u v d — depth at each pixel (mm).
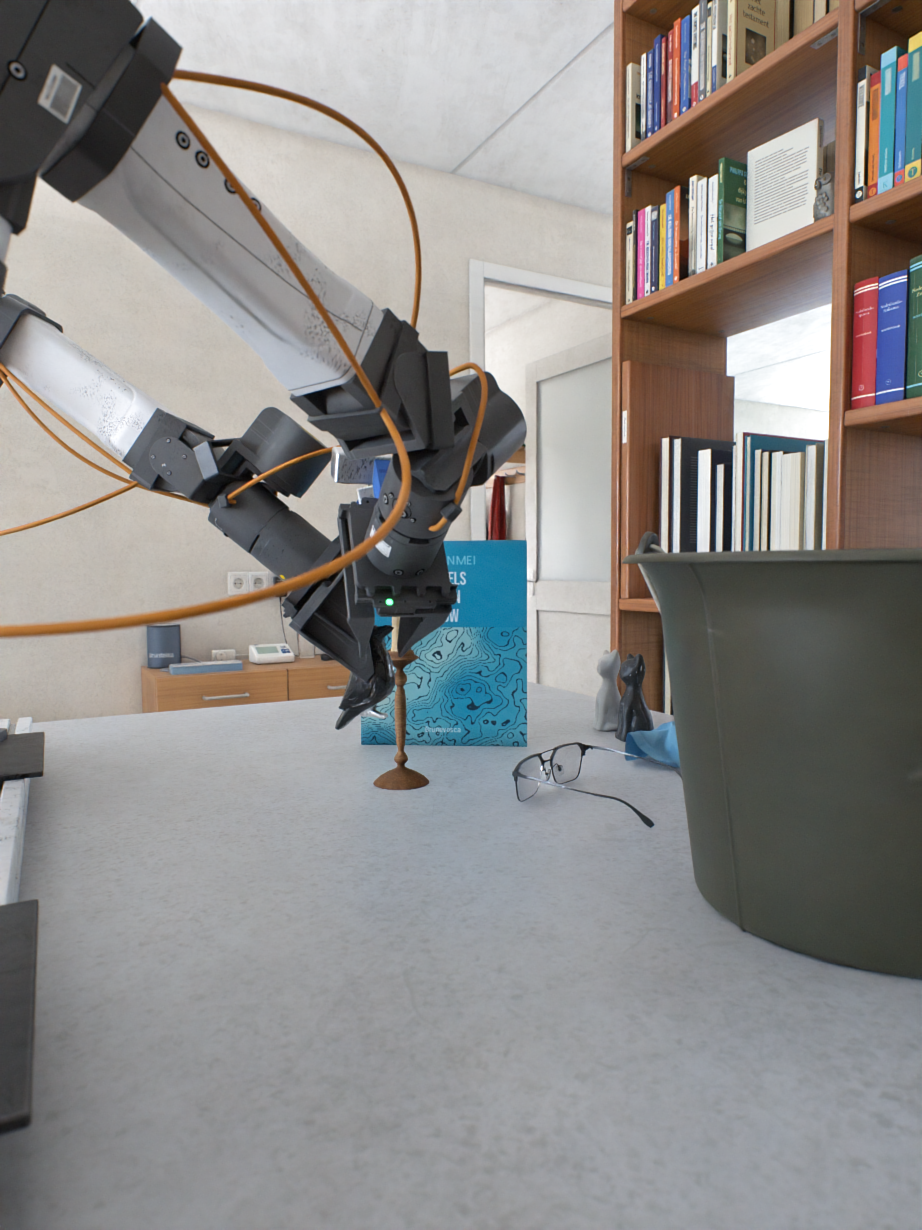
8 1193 292
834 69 1398
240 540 712
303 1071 361
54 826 708
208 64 2412
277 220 437
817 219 1352
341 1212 282
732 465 1645
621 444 1779
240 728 1133
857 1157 306
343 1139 318
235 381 2742
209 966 457
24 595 2468
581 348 4141
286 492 718
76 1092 348
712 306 1681
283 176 2782
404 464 398
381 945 481
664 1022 398
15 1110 269
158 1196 290
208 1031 393
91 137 358
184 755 972
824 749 430
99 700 2589
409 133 2805
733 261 1478
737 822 481
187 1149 313
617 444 1778
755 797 465
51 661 2515
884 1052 372
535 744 1018
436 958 464
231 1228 276
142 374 2597
